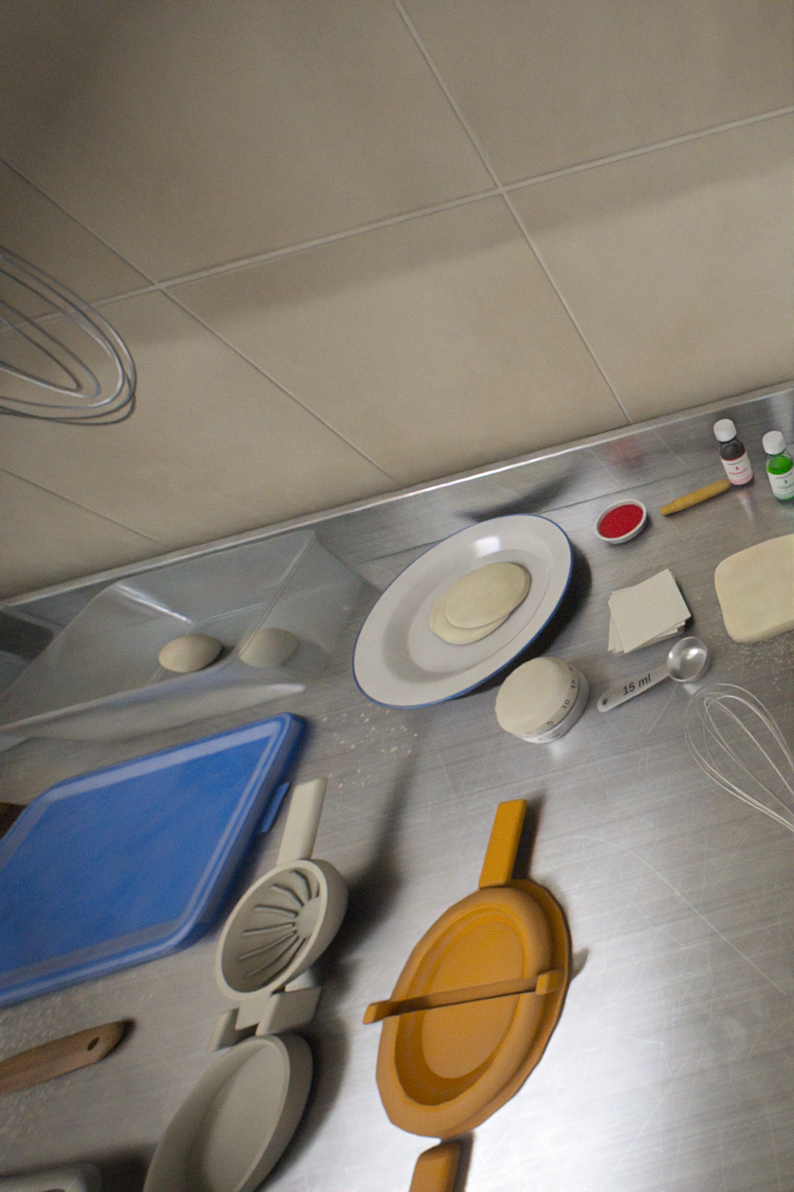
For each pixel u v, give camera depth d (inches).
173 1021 12.43
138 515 20.20
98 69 11.25
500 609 18.89
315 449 19.59
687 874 12.46
